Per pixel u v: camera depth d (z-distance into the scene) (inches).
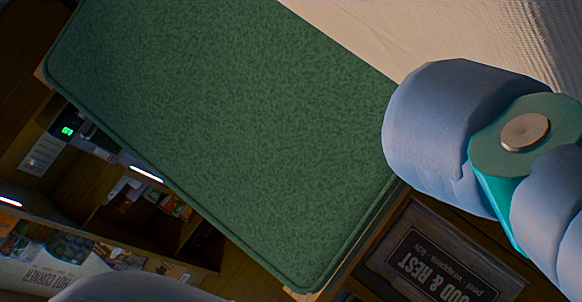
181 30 42.66
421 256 95.25
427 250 95.26
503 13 9.02
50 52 45.27
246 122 40.54
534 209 4.14
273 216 39.41
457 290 93.64
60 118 147.41
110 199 194.33
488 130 4.57
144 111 42.47
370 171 38.51
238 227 40.04
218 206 40.53
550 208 4.06
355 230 38.42
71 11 148.35
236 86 41.06
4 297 191.23
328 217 38.67
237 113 40.81
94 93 43.65
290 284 38.93
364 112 38.96
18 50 148.91
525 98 4.62
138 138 42.43
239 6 41.87
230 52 41.53
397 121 4.94
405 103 4.93
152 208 225.88
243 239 40.05
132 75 43.01
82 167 189.67
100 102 43.48
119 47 43.52
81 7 45.18
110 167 188.26
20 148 174.46
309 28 40.31
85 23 44.53
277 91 40.24
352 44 18.45
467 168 4.60
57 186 189.93
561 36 9.42
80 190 188.55
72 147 187.22
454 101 4.73
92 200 187.43
